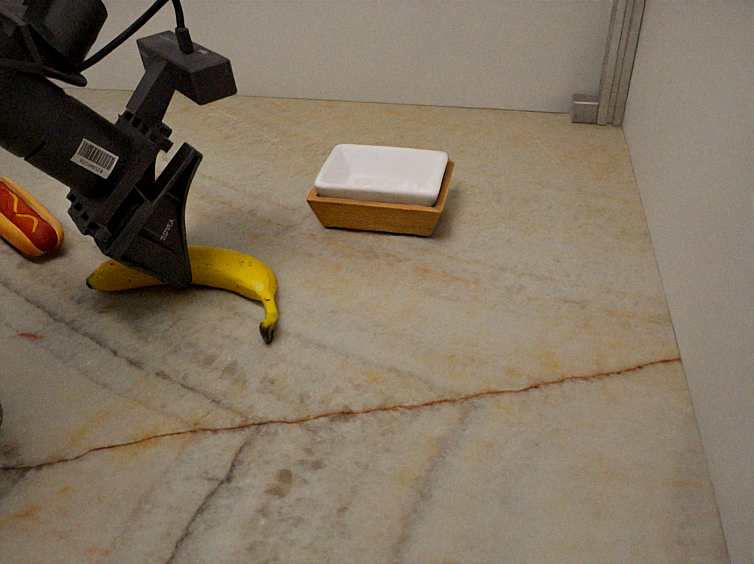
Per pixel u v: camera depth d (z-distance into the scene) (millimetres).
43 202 723
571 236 660
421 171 697
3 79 427
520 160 784
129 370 523
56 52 478
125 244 515
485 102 893
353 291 597
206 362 529
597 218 685
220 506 427
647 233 663
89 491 436
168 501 430
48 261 638
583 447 460
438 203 640
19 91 458
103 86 966
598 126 853
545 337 547
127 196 535
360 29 865
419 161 696
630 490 433
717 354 446
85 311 579
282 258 637
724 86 476
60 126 480
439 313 572
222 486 439
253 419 483
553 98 876
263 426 478
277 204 713
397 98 909
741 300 413
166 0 494
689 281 521
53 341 550
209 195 730
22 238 620
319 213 661
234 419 484
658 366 520
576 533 409
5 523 418
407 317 569
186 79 492
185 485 440
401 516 421
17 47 431
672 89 618
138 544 407
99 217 511
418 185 694
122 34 508
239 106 913
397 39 865
